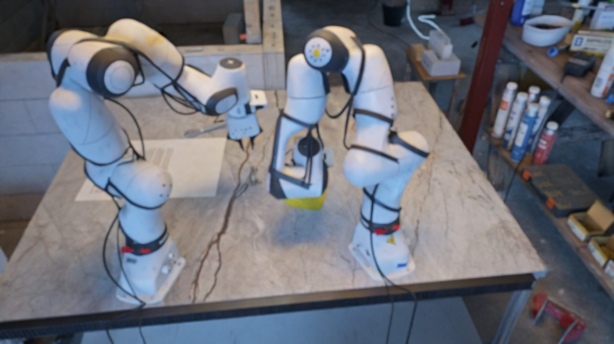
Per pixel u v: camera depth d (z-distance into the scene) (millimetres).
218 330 1873
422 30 5150
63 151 2458
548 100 2313
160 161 1810
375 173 1166
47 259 1408
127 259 1281
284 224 1516
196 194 1645
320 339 1834
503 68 2647
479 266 1362
